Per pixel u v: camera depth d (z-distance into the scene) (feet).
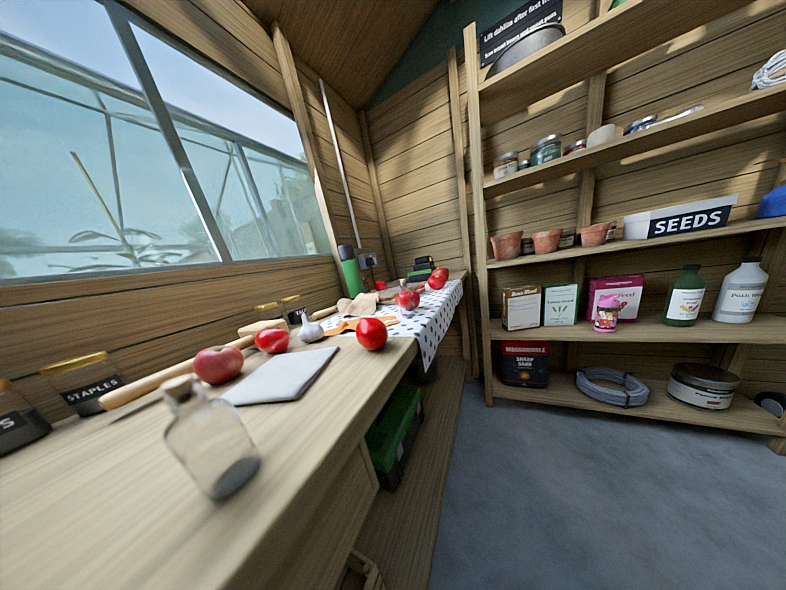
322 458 0.550
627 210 2.992
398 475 2.311
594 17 2.527
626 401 2.990
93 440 0.845
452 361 4.700
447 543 2.287
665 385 3.303
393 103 3.788
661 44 2.307
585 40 2.057
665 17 1.984
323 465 0.550
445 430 2.944
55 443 0.880
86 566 0.412
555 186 3.236
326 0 2.465
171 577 0.369
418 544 1.840
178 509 0.489
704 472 2.439
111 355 1.333
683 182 2.684
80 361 1.025
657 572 1.837
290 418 0.731
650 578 1.815
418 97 3.591
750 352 2.970
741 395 2.894
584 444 3.013
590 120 2.750
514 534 2.251
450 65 3.159
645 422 3.147
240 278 2.035
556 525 2.254
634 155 2.780
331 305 3.172
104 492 0.579
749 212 2.548
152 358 1.493
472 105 2.516
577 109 2.852
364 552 1.860
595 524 2.202
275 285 2.362
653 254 3.038
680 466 2.539
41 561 0.438
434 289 2.589
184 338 1.651
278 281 2.397
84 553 0.436
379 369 0.943
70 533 0.484
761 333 2.259
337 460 0.598
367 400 0.751
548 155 2.660
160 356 1.529
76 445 0.834
